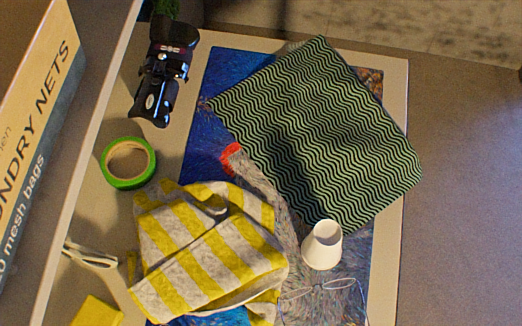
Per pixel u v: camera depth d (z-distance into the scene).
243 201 1.041
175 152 1.102
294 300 0.980
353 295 0.987
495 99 2.235
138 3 0.554
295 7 2.216
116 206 1.048
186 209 0.993
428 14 2.128
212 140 1.115
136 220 1.002
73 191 0.459
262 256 0.975
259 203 1.042
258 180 1.081
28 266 0.421
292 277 0.999
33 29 0.397
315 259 0.985
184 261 0.958
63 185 0.452
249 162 1.097
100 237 1.020
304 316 0.968
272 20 2.302
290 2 2.196
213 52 1.211
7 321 0.400
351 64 1.211
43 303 0.421
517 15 2.039
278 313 0.969
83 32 0.523
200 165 1.090
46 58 0.420
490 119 2.190
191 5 2.039
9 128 0.383
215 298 0.945
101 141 1.108
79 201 1.049
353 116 1.147
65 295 0.969
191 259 0.963
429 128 2.160
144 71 1.119
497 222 1.993
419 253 1.933
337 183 1.082
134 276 0.974
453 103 2.216
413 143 2.127
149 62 1.135
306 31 2.329
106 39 0.519
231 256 0.976
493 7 2.031
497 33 2.145
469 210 2.011
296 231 1.038
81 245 0.978
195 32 1.185
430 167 2.084
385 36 2.279
